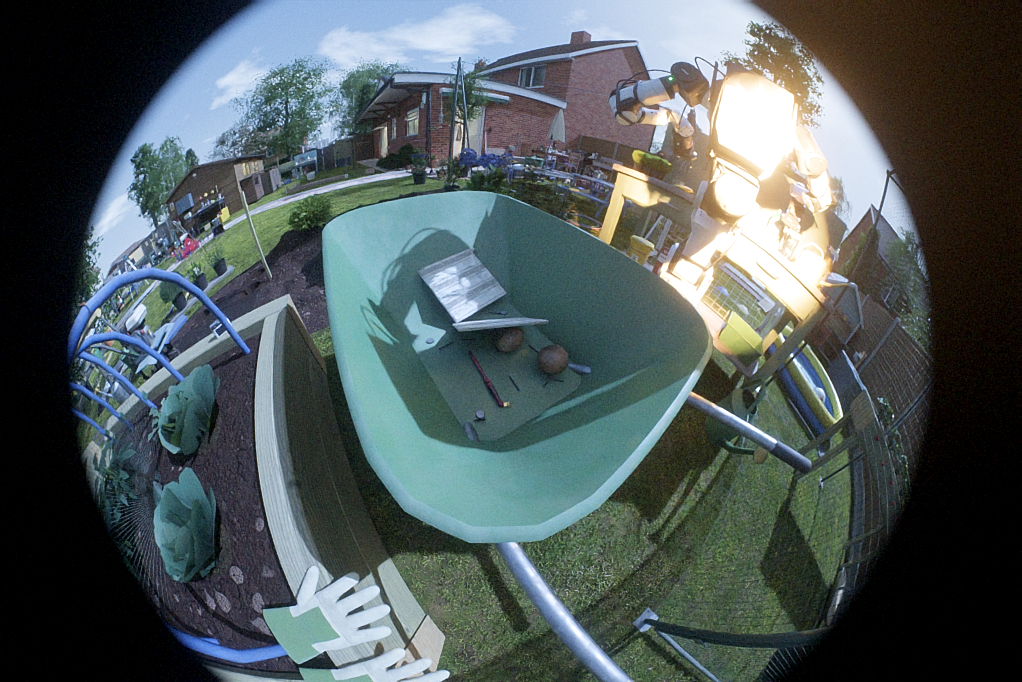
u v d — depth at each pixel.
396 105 5.850
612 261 0.540
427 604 0.439
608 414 0.324
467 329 0.498
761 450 0.481
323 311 1.184
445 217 0.731
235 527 0.225
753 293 2.601
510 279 0.771
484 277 0.739
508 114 5.367
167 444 0.189
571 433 0.329
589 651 0.120
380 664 0.120
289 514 0.270
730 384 1.148
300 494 0.309
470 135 5.949
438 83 3.722
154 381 0.278
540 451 0.321
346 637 0.140
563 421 0.398
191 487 0.180
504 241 0.772
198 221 3.153
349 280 0.438
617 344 0.547
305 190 4.377
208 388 0.344
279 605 0.155
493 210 0.778
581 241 0.591
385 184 3.744
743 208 0.321
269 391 0.422
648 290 0.487
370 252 0.612
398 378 0.352
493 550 0.587
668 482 0.752
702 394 1.064
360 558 0.366
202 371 0.342
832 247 0.378
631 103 0.442
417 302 0.675
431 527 0.613
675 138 0.563
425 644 0.268
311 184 4.708
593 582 0.510
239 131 4.572
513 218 0.743
